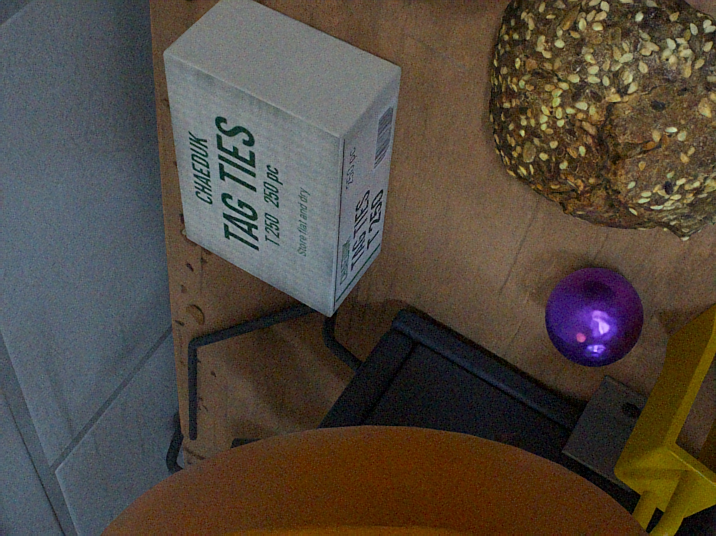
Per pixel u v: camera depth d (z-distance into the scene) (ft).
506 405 1.686
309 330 2.079
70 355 2.202
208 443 2.897
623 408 1.637
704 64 1.031
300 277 1.610
